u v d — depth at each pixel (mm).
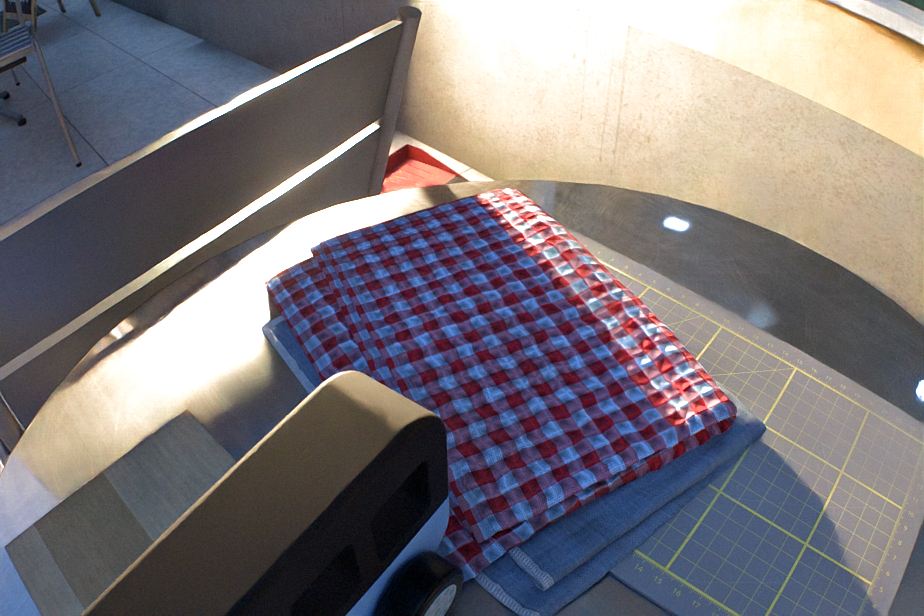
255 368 353
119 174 316
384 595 225
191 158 357
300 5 2068
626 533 279
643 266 411
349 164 524
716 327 373
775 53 1072
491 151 1783
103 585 252
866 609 244
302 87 401
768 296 397
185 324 376
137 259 373
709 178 1330
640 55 1295
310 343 358
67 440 313
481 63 1637
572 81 1463
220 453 308
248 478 184
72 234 315
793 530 278
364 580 212
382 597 226
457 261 391
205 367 353
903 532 270
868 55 936
